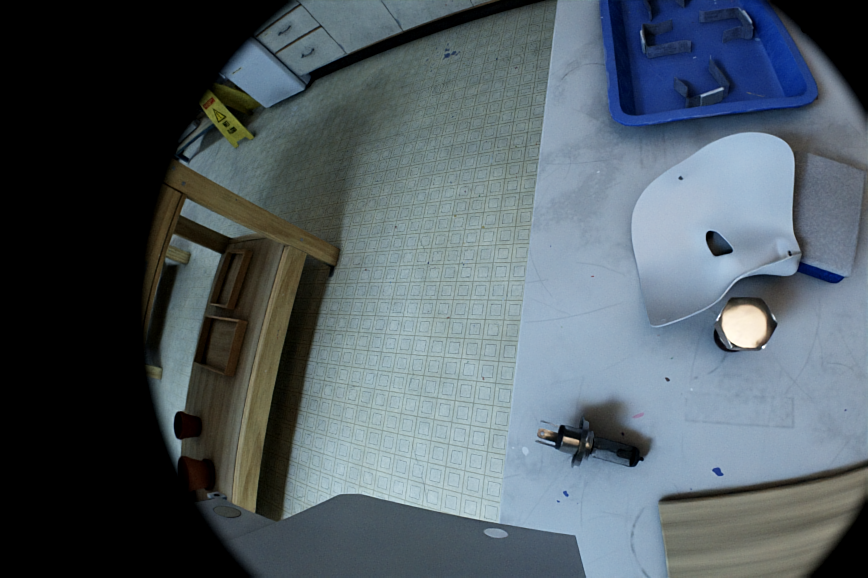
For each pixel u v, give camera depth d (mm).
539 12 1588
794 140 310
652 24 383
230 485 1097
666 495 270
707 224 306
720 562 235
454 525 59
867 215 270
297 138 2021
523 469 314
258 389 1193
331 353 1409
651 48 376
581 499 291
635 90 381
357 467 1219
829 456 237
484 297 1234
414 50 1850
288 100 2258
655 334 309
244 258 1370
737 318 238
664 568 255
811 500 225
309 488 1268
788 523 226
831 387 249
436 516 61
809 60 324
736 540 236
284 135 2104
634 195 352
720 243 310
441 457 1123
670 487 271
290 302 1326
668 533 253
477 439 1099
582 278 346
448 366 1206
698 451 272
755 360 275
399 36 1860
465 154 1458
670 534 253
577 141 394
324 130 1925
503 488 316
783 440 252
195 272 2073
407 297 1350
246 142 2326
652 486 276
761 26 340
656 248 324
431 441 1150
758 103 302
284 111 2224
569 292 347
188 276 2106
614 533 275
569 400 318
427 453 1143
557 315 344
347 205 1635
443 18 1740
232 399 1202
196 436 1227
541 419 322
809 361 260
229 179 2251
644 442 288
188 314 1968
